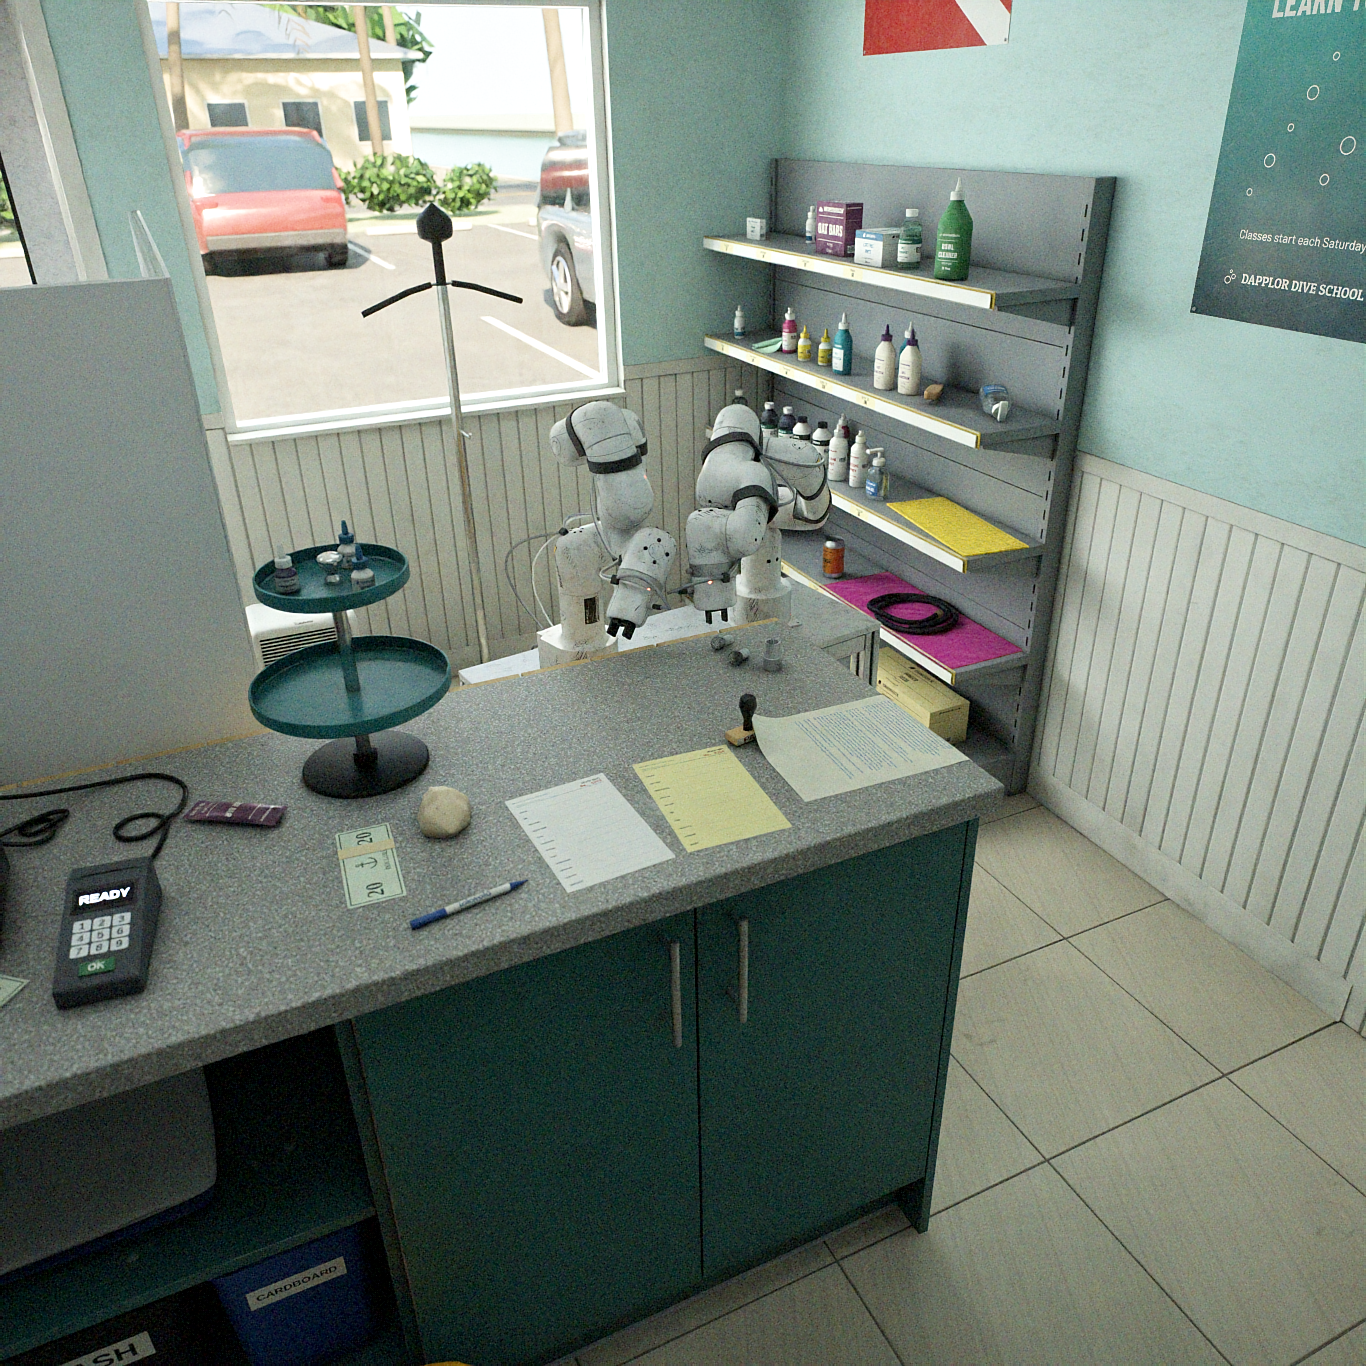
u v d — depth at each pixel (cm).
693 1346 174.6
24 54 265.4
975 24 267.4
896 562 338.7
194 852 134.6
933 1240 190.1
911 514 296.1
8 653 150.8
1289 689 227.3
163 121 286.7
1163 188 229.1
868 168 309.5
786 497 208.6
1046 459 269.9
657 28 324.4
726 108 342.8
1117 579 264.1
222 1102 151.8
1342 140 193.3
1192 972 247.1
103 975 111.7
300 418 332.7
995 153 270.8
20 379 138.3
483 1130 135.3
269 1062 158.1
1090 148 244.0
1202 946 254.6
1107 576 266.9
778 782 146.1
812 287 349.4
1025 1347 173.5
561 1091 138.3
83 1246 131.1
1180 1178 200.0
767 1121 159.1
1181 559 245.4
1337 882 226.6
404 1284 143.5
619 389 366.7
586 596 193.9
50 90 269.5
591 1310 159.8
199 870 131.3
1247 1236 189.6
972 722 329.0
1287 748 230.9
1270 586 226.2
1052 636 289.4
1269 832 239.5
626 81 326.9
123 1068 105.6
